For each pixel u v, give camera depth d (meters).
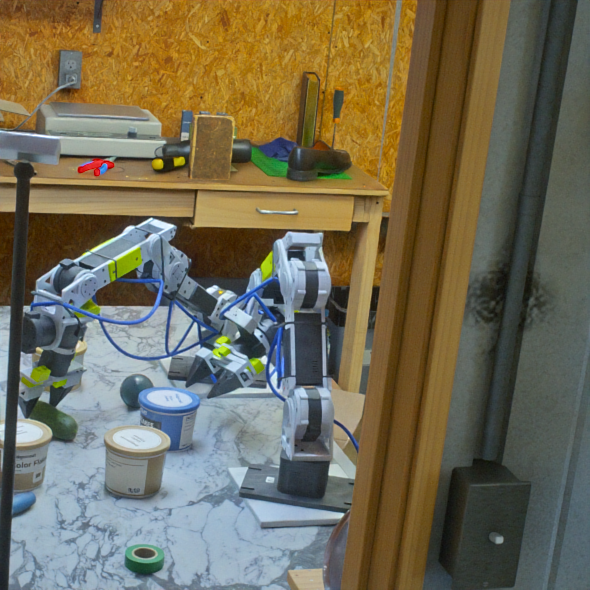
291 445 2.477
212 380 2.998
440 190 1.284
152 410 2.645
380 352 1.390
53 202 3.878
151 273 2.787
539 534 1.429
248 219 4.039
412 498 1.357
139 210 3.956
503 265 1.317
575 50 1.271
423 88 1.296
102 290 4.603
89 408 2.836
